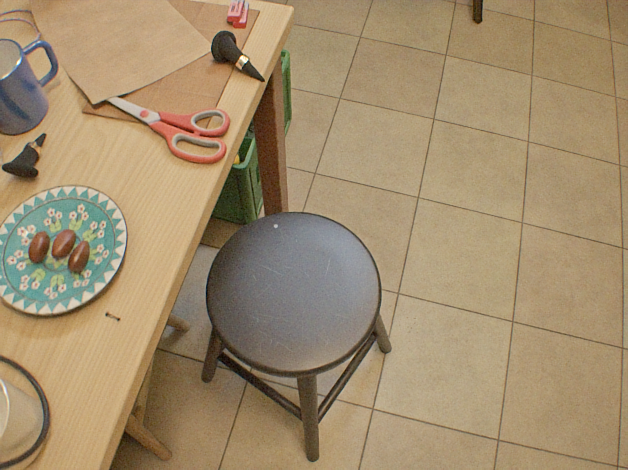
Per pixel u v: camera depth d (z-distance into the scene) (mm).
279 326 853
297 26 1843
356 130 1620
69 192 585
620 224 1478
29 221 574
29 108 627
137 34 729
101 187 612
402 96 1691
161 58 706
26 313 536
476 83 1727
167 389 1242
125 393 501
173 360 1275
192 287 1367
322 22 1855
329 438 1195
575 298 1366
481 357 1290
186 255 580
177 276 567
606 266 1413
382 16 1877
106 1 773
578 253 1431
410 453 1181
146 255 571
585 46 1837
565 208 1500
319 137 1605
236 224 1458
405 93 1697
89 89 663
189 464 1161
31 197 580
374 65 1755
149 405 1222
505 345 1305
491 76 1745
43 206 580
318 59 1764
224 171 641
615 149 1610
